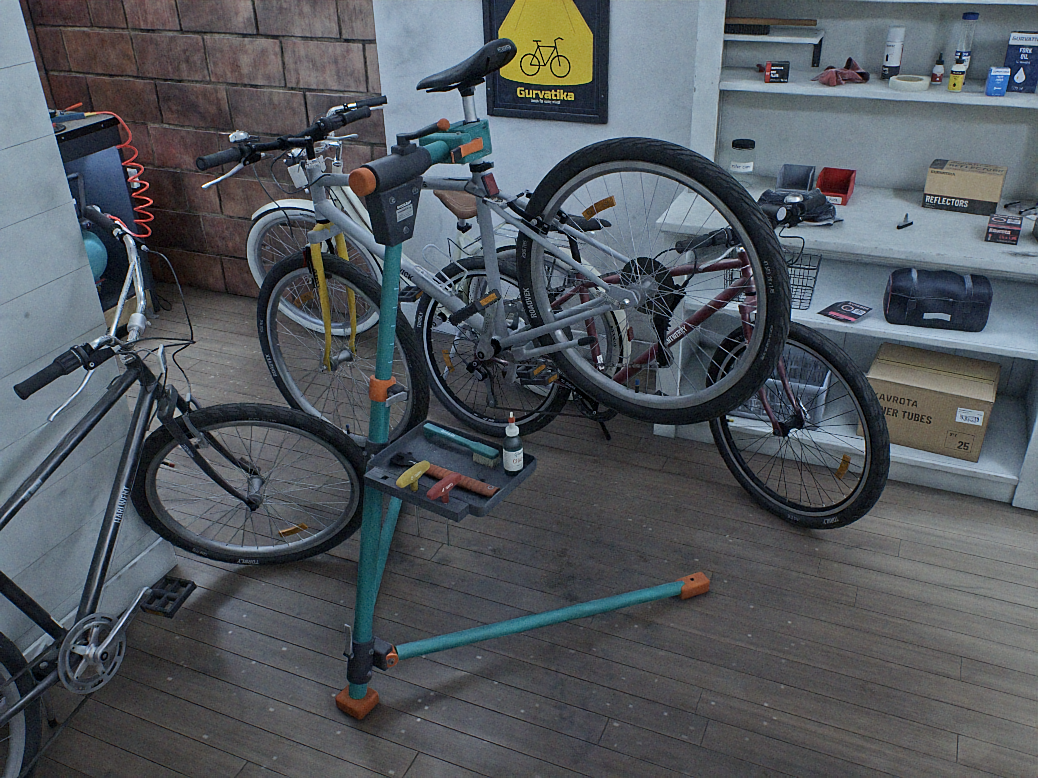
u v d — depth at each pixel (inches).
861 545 111.12
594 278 80.09
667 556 110.42
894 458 120.44
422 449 82.67
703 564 108.99
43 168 85.81
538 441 133.00
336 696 91.43
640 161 76.64
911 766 84.27
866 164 125.87
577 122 136.54
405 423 106.32
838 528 114.01
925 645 96.95
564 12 129.51
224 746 88.39
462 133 80.46
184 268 183.57
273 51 152.18
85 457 96.43
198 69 159.89
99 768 86.63
